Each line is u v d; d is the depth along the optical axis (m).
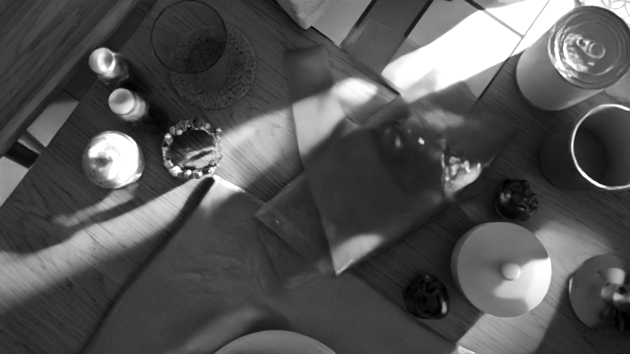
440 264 0.637
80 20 0.682
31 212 0.654
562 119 0.650
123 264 0.646
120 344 0.634
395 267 0.638
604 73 0.545
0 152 0.665
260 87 0.662
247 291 0.637
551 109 0.639
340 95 0.659
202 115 0.661
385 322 0.629
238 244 0.643
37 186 0.657
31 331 0.641
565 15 0.552
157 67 0.668
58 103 1.437
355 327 0.630
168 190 0.653
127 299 0.638
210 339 0.633
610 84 0.545
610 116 0.582
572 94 0.569
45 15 0.684
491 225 0.580
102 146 0.608
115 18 0.669
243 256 0.642
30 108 0.660
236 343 0.612
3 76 0.677
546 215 0.640
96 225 0.651
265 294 0.636
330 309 0.633
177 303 0.638
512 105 0.653
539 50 0.574
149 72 0.667
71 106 1.435
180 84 0.659
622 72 0.545
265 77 0.664
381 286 0.636
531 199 0.599
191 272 0.640
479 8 0.664
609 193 0.641
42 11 0.684
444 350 0.622
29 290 0.645
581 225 0.638
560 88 0.567
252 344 0.614
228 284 0.639
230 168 0.654
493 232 0.577
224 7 0.673
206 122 0.660
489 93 0.655
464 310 0.632
